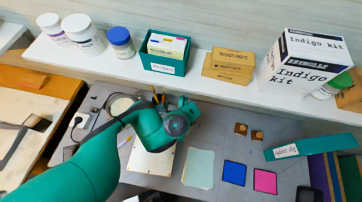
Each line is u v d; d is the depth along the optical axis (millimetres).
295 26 481
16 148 888
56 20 516
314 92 545
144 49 532
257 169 869
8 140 897
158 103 983
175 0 481
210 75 560
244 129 909
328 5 414
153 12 532
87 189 260
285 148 728
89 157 296
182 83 557
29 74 1060
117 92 1029
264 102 544
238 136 956
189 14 513
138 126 484
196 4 479
